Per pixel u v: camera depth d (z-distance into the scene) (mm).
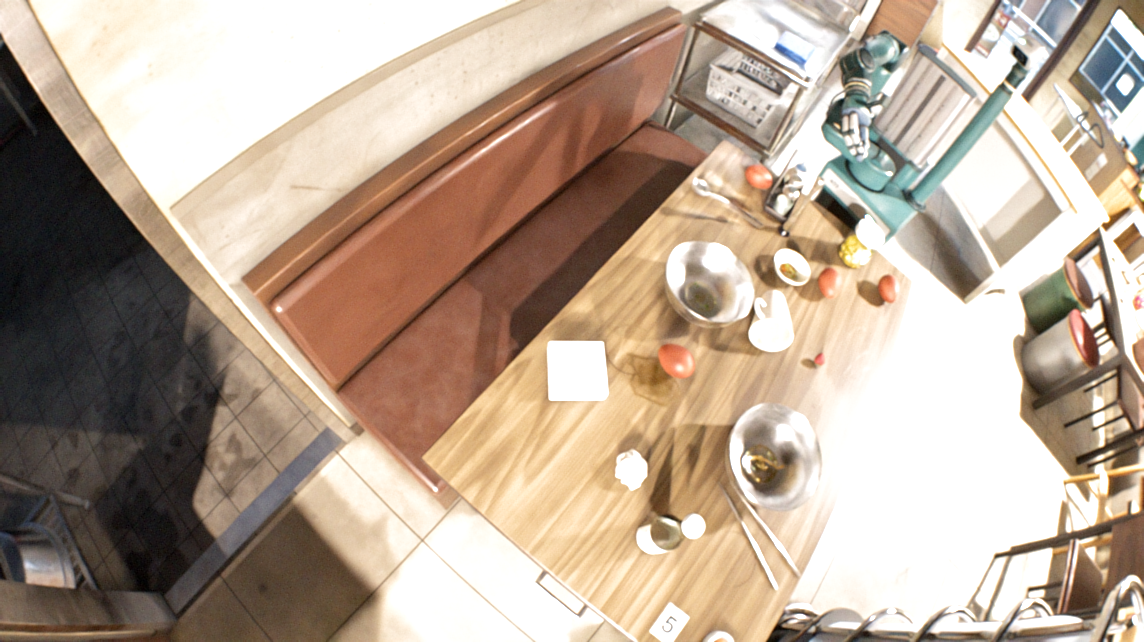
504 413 849
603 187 1477
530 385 875
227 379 1577
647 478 811
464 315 1239
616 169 1520
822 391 906
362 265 862
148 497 1355
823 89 2764
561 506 782
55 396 1466
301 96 611
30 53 258
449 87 849
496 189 1080
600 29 1102
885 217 1048
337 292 850
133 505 1334
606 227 1402
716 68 1503
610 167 1522
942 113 885
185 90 455
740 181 1165
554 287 1294
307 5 511
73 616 757
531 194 1241
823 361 914
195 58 438
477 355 1192
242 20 454
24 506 1243
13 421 1386
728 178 1165
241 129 564
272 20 487
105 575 1205
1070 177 1318
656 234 1055
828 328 978
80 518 1275
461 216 1036
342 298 874
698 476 816
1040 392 1768
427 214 927
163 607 1171
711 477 817
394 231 876
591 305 959
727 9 1448
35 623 613
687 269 994
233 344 1640
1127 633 567
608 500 791
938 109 887
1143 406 1289
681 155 1582
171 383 1550
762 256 1054
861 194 1080
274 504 1401
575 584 726
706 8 1508
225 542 1327
